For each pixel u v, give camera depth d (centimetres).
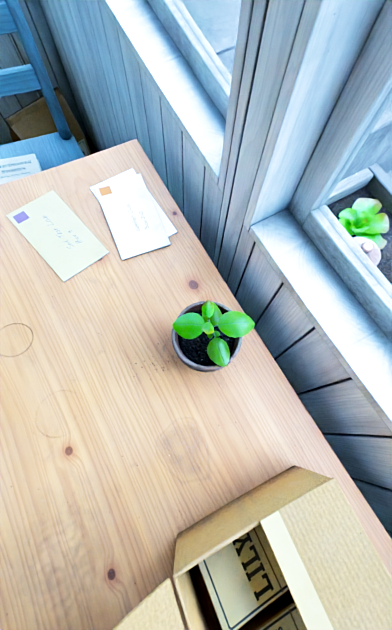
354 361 45.2
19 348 53.7
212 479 48.7
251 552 41.6
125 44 66.0
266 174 41.9
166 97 59.4
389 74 31.4
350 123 36.6
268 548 41.8
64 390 51.9
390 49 30.7
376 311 45.8
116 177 65.4
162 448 49.7
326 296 48.2
